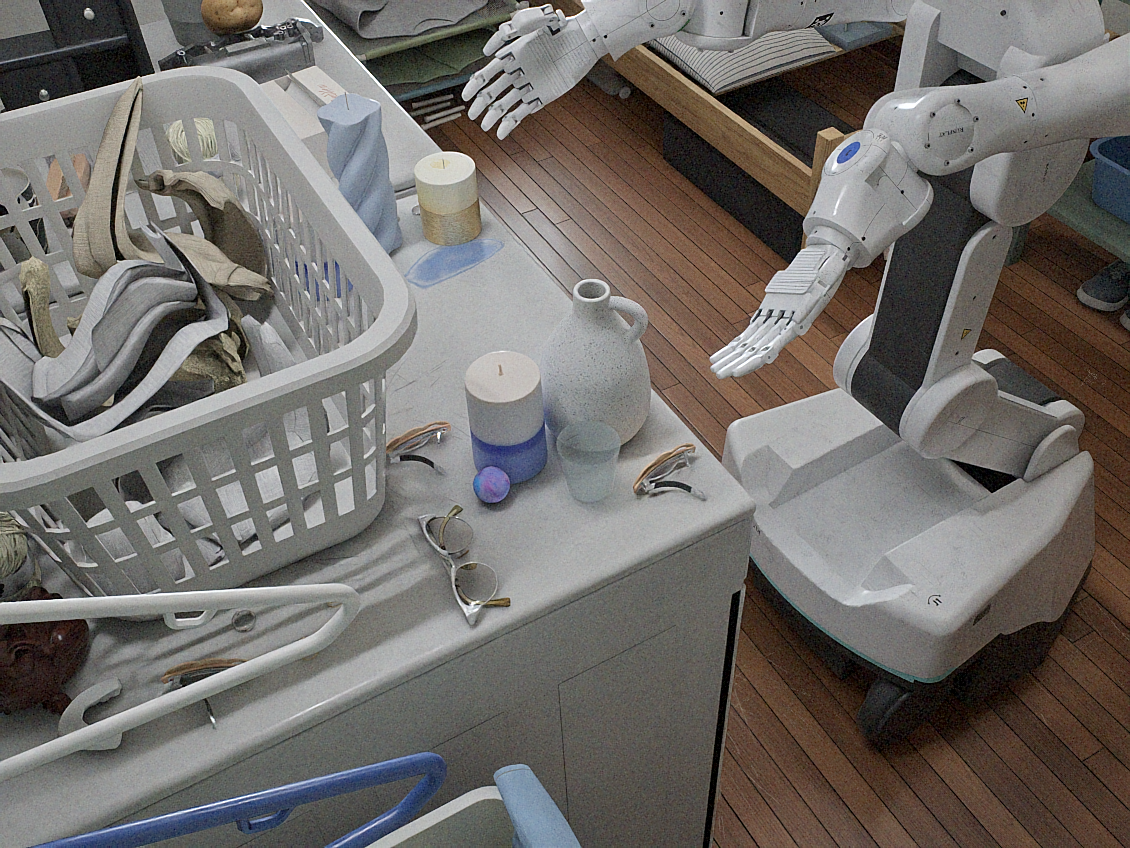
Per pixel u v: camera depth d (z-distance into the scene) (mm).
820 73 3669
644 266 2964
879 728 1850
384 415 1001
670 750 1327
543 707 1109
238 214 1242
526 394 1025
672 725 1286
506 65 1261
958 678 1920
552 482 1097
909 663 1753
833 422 1989
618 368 1052
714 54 3018
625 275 2939
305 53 1643
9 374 1025
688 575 1088
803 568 1830
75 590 1026
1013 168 1318
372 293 941
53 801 879
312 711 927
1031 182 1357
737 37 1249
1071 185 2762
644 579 1052
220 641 979
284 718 922
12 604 404
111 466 792
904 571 1748
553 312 1287
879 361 1672
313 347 1184
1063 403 1878
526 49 1247
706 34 1237
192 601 440
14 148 1146
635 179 3265
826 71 3676
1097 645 2076
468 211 1364
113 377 993
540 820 956
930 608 1697
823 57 3103
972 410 1653
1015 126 1119
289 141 1079
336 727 951
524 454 1074
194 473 874
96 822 871
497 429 1044
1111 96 1140
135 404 972
